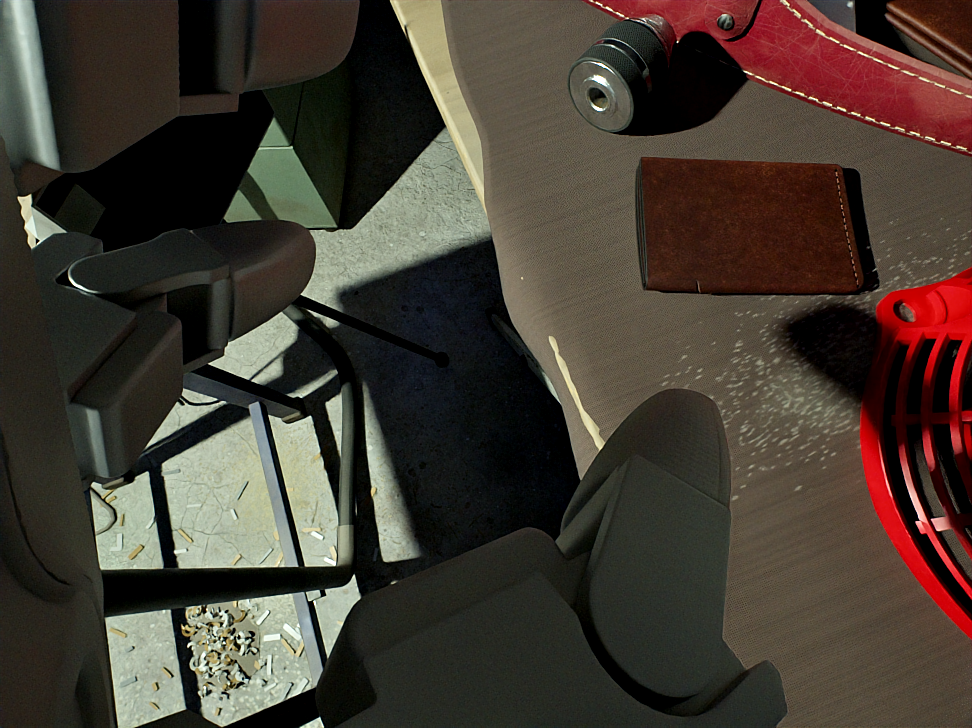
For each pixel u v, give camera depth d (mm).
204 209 340
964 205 272
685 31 306
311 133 1115
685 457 74
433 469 1112
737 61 302
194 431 1172
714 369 252
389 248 1294
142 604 449
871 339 252
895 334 241
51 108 54
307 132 1095
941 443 235
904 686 206
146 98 66
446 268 1266
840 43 265
